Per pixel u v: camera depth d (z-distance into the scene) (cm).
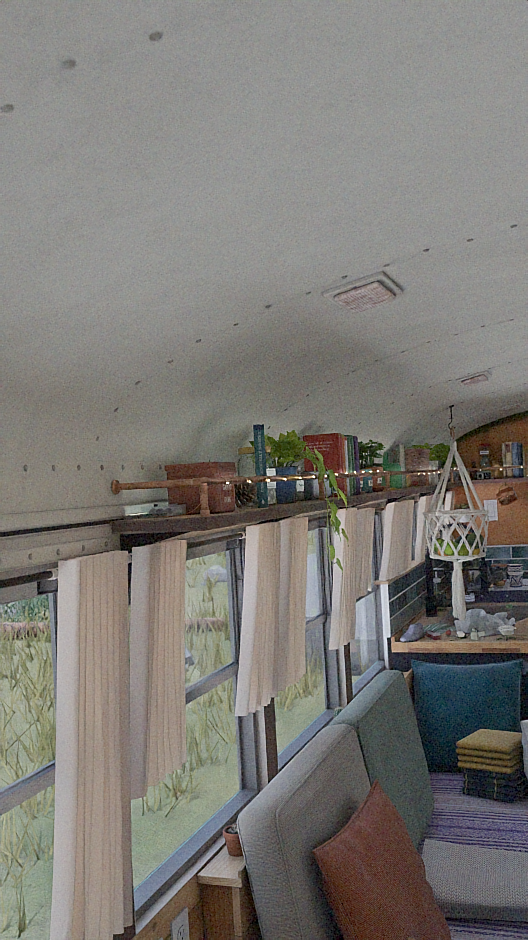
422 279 151.5
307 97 77.8
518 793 302.1
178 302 125.5
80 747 134.7
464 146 96.0
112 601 142.9
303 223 110.0
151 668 157.1
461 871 236.5
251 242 111.8
